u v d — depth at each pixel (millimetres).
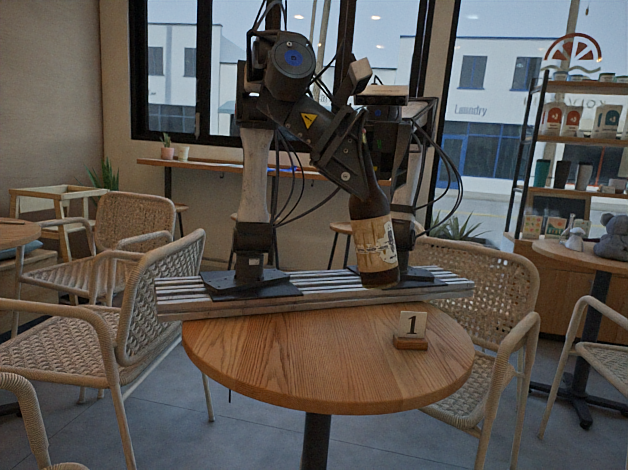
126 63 3303
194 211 3414
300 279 1025
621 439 1769
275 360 706
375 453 1569
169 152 3192
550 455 1635
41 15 2771
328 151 556
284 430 1658
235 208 3333
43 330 1404
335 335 820
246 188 866
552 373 2289
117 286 1828
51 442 1506
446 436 1697
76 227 2667
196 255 1474
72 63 3064
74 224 2750
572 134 2581
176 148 3346
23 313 2218
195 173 3351
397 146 670
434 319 941
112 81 3356
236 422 1685
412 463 1533
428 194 3016
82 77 3171
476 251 1484
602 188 2492
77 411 1683
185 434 1595
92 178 3200
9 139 2645
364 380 664
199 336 773
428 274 1098
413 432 1706
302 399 607
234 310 870
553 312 2631
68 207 2978
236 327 822
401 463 1529
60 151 3046
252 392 630
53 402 1728
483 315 1458
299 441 1603
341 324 875
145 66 3354
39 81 2810
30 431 806
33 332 1374
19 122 2699
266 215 886
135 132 3418
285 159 3172
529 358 1343
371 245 596
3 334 2137
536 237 2687
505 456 1609
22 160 2751
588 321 1925
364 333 839
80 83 3158
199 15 3185
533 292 1344
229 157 3265
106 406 1726
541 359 2446
